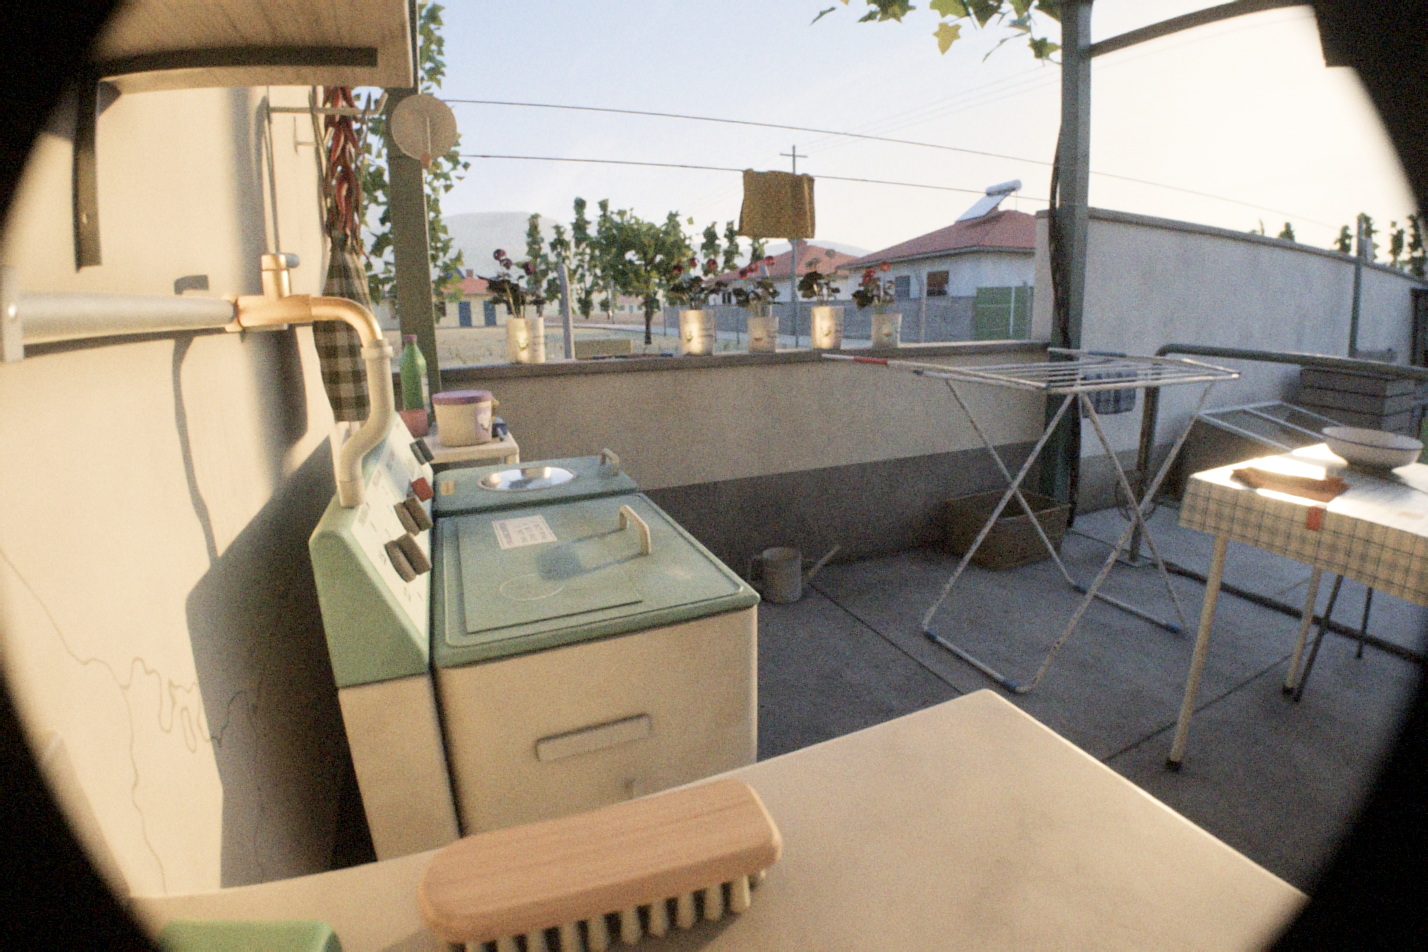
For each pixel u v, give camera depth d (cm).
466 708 61.1
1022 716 41.7
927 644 214.8
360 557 55.2
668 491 245.8
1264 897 25.1
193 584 48.1
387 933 26.3
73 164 31.9
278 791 60.5
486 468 130.0
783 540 270.6
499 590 73.6
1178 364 201.0
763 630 227.0
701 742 72.4
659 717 69.6
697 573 78.2
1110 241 314.3
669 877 26.1
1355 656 184.1
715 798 30.4
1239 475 131.4
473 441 148.8
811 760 38.4
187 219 52.3
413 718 59.1
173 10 28.1
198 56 33.9
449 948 25.0
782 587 246.1
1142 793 33.7
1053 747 38.4
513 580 76.4
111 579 35.2
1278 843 117.5
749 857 27.1
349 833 87.1
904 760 38.1
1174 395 359.2
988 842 31.4
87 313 28.0
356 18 33.3
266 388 76.2
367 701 57.1
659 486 244.0
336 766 87.1
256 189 75.7
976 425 217.8
